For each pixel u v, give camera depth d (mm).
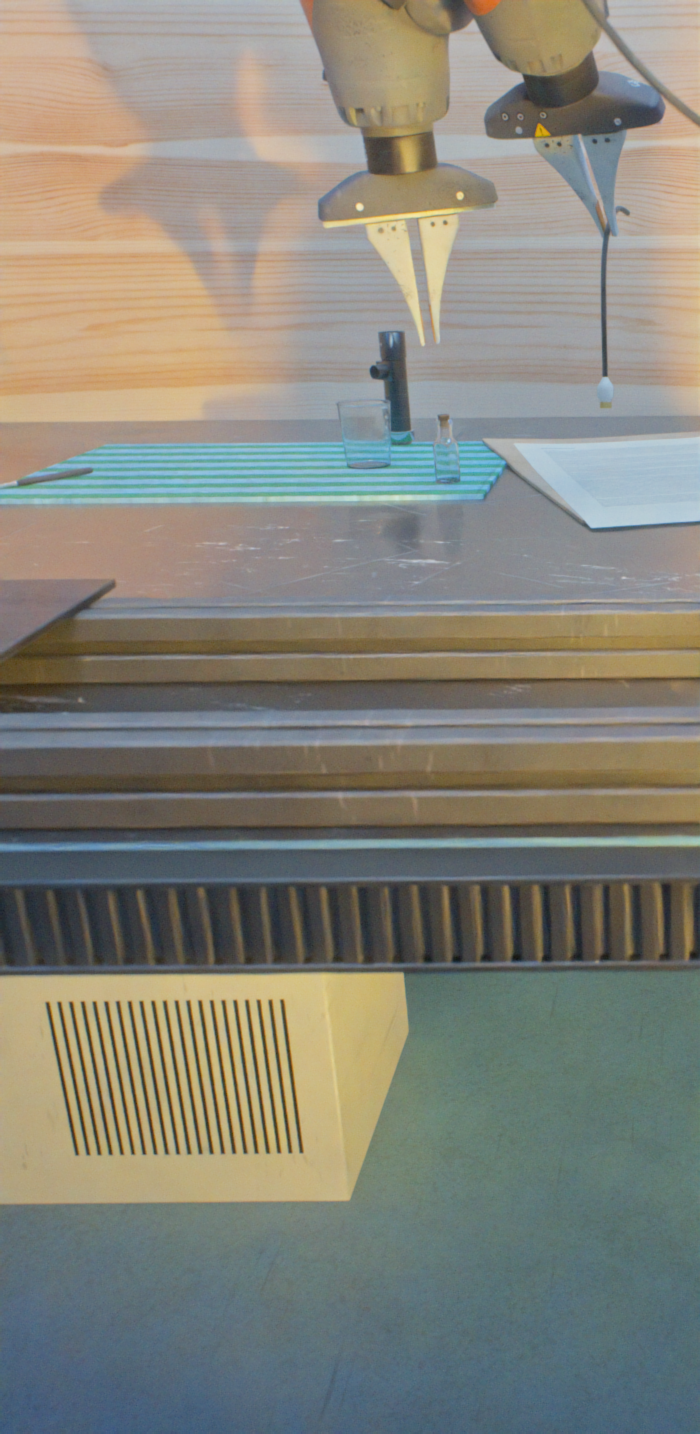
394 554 1086
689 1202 1238
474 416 1810
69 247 1737
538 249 1740
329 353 1782
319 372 1791
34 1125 1214
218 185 1713
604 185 1215
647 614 777
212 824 601
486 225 1730
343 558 1075
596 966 577
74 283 1752
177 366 1787
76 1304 1128
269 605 799
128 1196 1240
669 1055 1454
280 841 592
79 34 1655
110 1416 1022
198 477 1390
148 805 598
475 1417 1018
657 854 581
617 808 599
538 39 1056
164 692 776
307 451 1538
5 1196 1240
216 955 579
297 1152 1224
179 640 781
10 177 1709
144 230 1730
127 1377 1056
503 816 600
